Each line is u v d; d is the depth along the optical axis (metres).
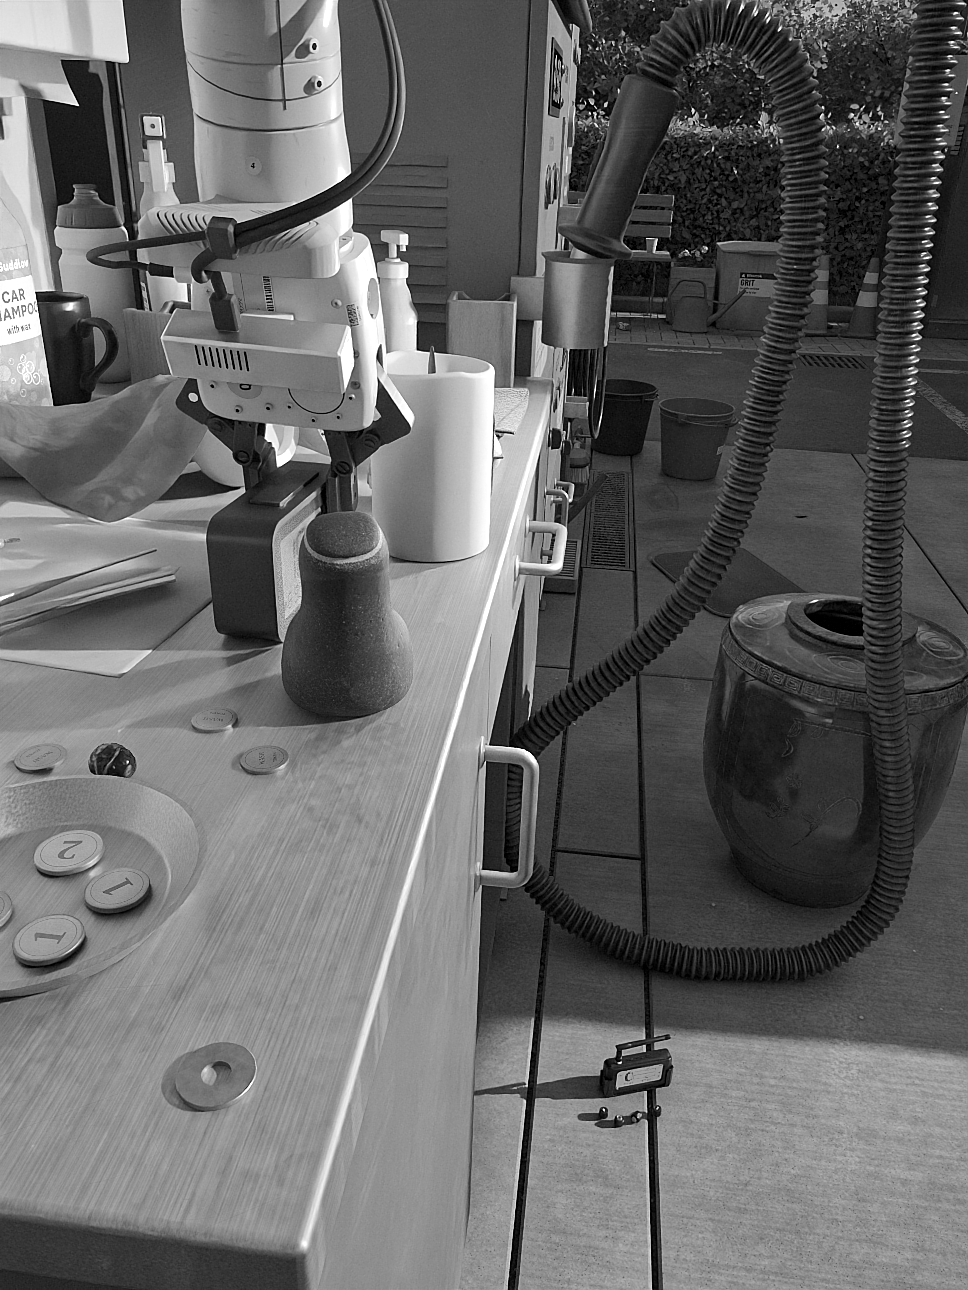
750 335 6.783
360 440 0.583
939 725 1.485
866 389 5.350
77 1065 0.311
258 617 0.556
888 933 1.642
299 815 0.428
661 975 1.544
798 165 1.089
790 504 3.594
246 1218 0.269
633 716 2.237
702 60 15.977
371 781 0.452
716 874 1.762
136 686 0.522
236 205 0.468
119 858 0.395
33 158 1.144
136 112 1.195
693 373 5.587
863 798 1.506
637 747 2.128
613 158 1.104
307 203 0.434
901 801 1.431
